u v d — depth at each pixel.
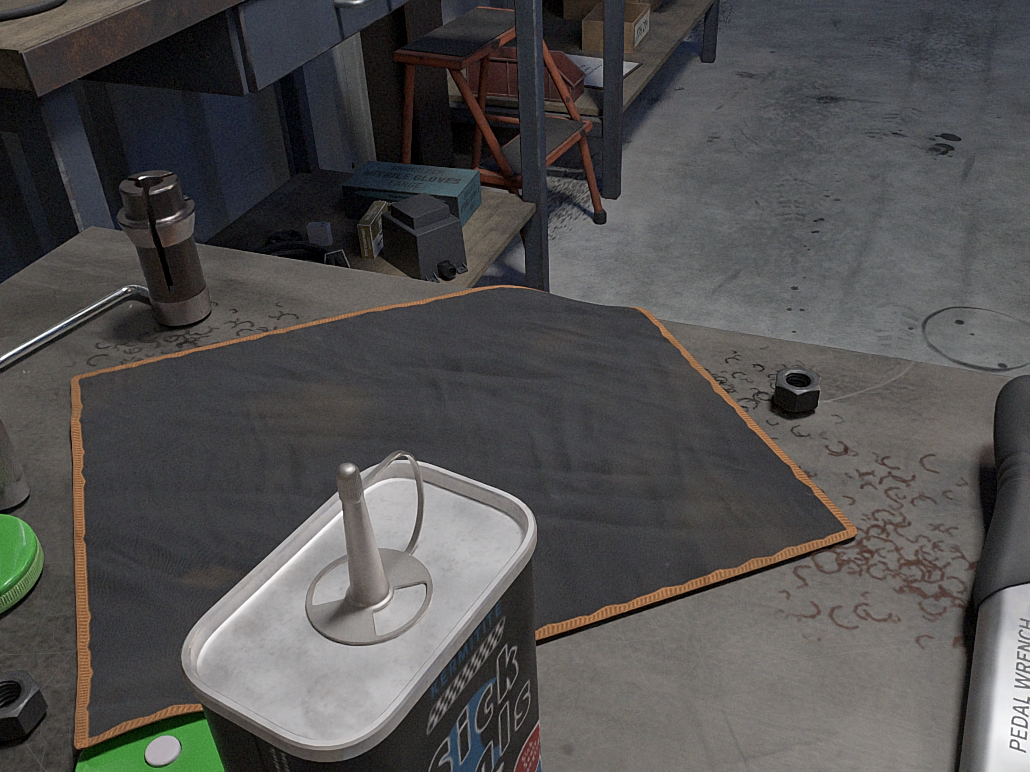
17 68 0.783
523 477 0.393
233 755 0.196
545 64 2.312
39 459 0.420
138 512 0.386
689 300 2.161
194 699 0.298
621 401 0.430
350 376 0.455
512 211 1.985
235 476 0.401
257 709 0.185
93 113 1.686
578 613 0.336
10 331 0.505
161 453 0.415
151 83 1.090
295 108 2.098
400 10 2.359
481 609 0.199
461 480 0.229
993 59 3.324
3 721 0.301
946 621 0.330
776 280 2.214
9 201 1.551
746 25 3.744
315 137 2.330
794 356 0.458
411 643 0.196
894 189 2.560
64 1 0.868
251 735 0.185
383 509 0.228
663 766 0.291
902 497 0.379
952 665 0.316
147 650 0.329
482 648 0.208
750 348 0.465
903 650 0.321
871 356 0.455
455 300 0.509
